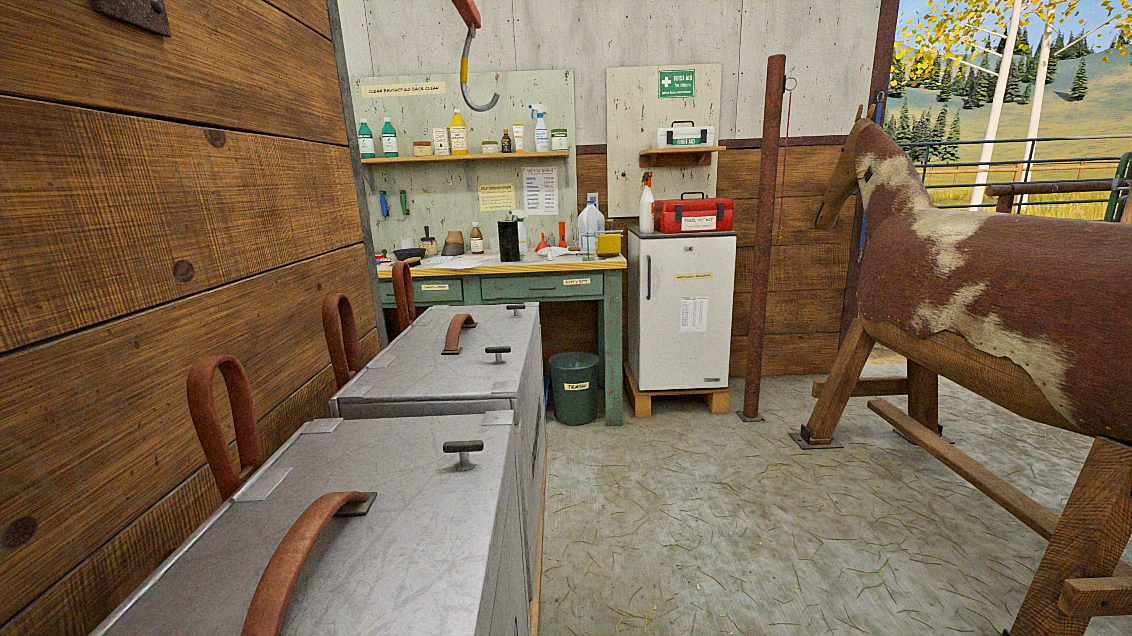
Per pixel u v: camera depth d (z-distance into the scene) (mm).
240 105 768
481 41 2623
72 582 482
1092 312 1192
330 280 1036
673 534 1816
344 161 1126
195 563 426
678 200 2473
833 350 3139
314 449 605
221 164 716
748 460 2263
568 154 2573
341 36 1136
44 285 466
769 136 2239
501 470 546
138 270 569
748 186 2851
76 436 490
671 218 2403
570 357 2781
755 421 2611
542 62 2655
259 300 792
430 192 2819
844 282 3016
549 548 1771
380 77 2648
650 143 2758
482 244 2727
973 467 1787
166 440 599
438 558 421
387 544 440
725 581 1598
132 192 565
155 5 594
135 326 562
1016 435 2383
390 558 423
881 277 1972
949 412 2628
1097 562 1189
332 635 352
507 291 2400
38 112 466
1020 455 2220
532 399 1008
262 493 518
